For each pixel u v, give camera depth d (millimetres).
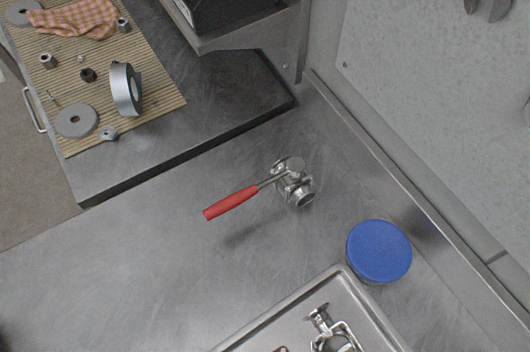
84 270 670
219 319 631
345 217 711
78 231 703
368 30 537
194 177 752
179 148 784
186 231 701
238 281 658
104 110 826
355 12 543
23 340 621
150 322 630
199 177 752
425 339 615
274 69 920
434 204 613
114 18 938
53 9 971
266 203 725
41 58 865
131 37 926
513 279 537
